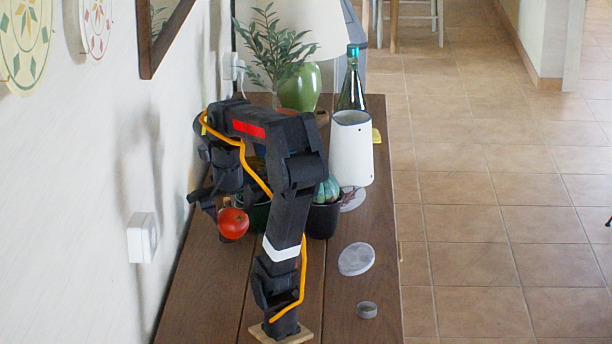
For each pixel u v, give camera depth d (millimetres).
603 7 7097
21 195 1068
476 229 3958
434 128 4933
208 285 1960
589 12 6959
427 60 5913
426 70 5744
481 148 4707
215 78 2665
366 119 2370
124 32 1558
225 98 2895
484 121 5018
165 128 1942
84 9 1223
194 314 1863
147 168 1771
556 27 5281
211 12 2554
